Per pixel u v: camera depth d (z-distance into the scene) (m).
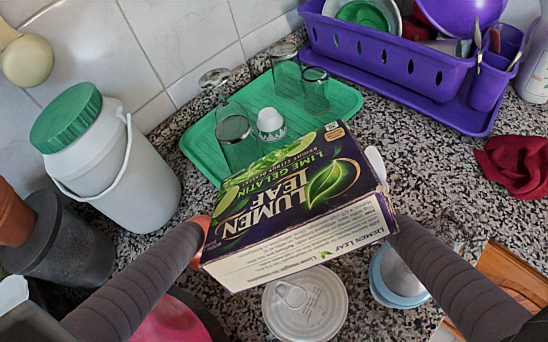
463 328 0.056
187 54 0.503
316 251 0.112
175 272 0.096
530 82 0.449
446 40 0.418
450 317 0.064
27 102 0.324
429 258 0.084
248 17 0.553
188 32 0.477
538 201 0.362
